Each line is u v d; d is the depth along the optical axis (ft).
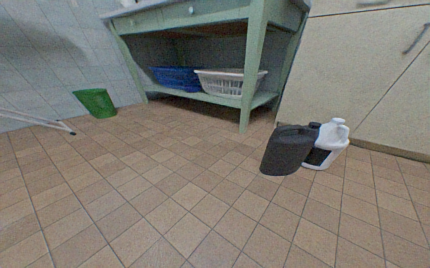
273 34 3.530
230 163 2.294
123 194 1.779
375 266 1.180
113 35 3.845
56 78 3.415
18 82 3.037
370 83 2.047
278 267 1.172
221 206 1.643
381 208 1.628
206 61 5.051
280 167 1.890
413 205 1.662
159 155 2.470
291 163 1.846
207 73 3.156
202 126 3.477
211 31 3.204
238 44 4.123
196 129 3.336
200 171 2.134
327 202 1.692
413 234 1.392
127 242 1.325
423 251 1.272
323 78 2.315
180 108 4.637
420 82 1.794
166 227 1.441
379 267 1.175
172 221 1.493
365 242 1.331
